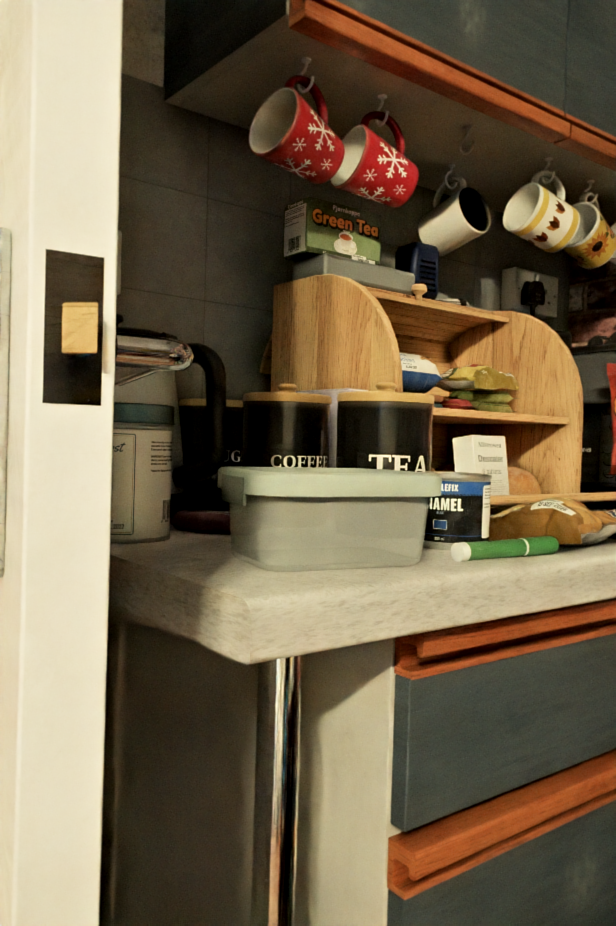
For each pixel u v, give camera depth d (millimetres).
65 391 304
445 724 623
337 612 507
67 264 303
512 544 679
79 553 310
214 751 821
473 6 1022
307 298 1077
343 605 510
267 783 542
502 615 613
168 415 721
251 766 764
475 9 1024
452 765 630
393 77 1001
